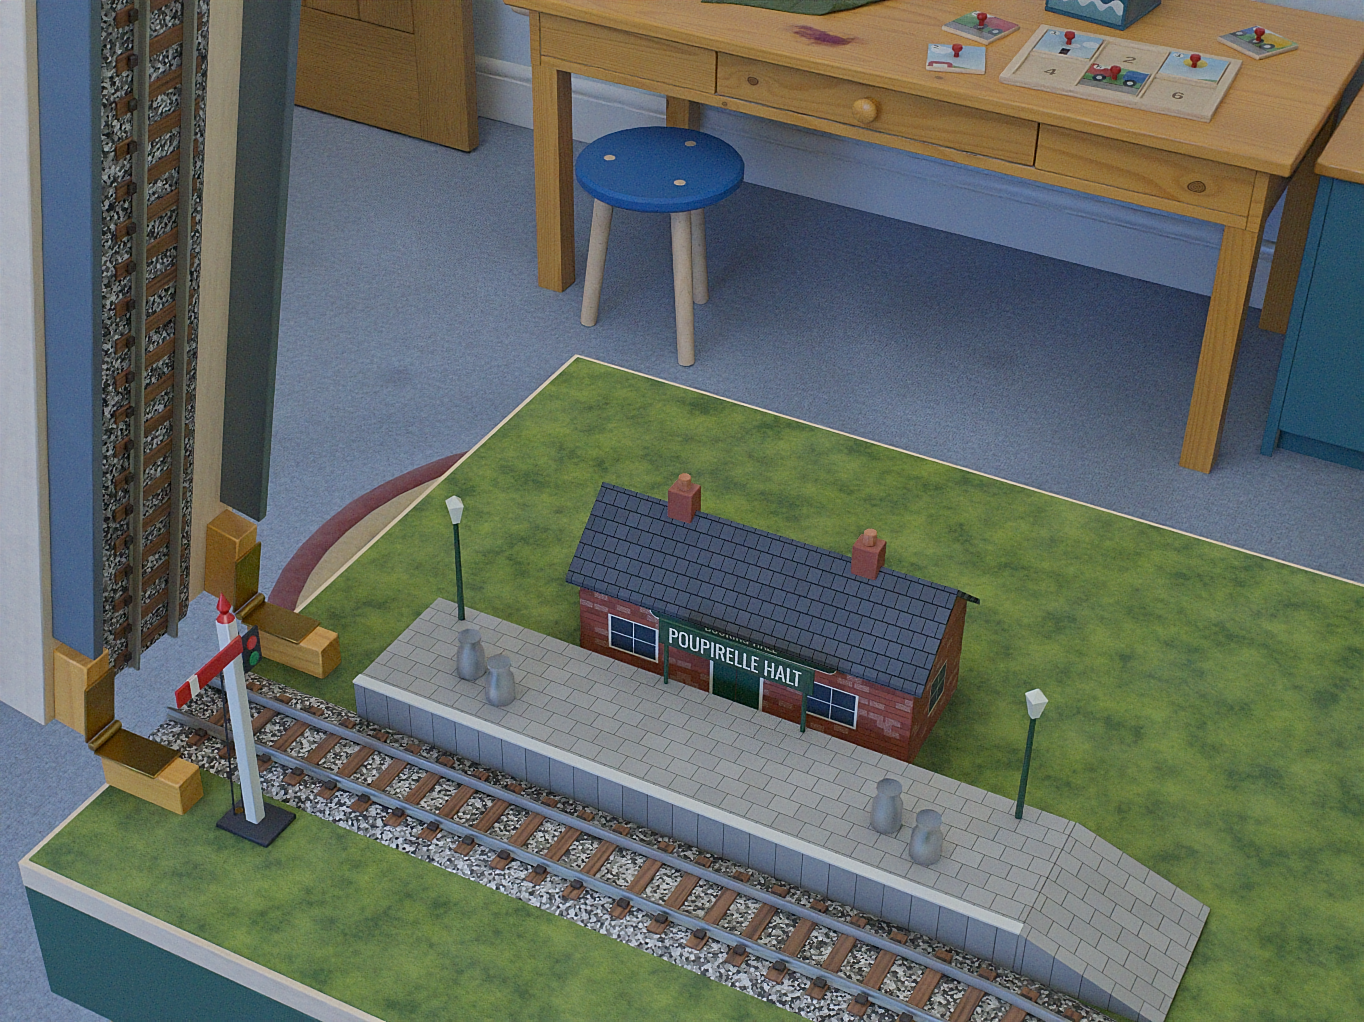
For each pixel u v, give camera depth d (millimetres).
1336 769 1201
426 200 3616
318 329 3248
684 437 1479
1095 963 1054
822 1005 1046
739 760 1155
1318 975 1071
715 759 1156
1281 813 1170
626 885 1113
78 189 922
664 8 3003
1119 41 2897
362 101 3827
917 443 3005
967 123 2835
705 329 3265
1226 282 2776
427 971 1065
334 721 1218
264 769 1182
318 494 2878
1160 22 2985
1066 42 2882
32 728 2471
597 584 1224
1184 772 1197
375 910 1100
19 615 1115
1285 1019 1047
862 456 1462
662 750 1161
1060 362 3197
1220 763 1204
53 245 950
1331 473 2956
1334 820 1166
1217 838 1153
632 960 1073
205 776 1183
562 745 1163
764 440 1477
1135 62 2852
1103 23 2967
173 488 1157
